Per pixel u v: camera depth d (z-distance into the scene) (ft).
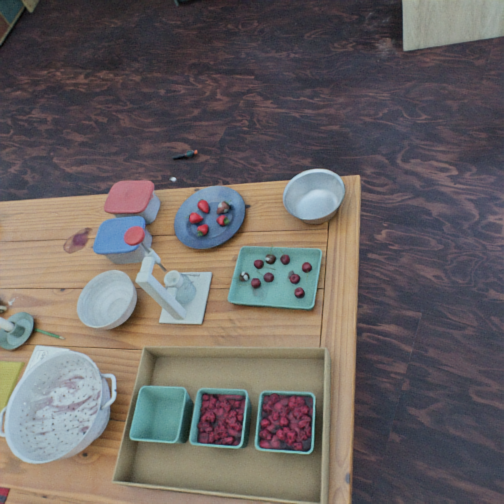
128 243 2.900
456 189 6.298
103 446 3.199
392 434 4.961
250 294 3.479
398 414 5.046
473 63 7.409
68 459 3.223
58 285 4.106
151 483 2.961
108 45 11.074
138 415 3.020
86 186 8.576
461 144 6.660
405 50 8.003
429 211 6.241
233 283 3.499
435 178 6.486
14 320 3.996
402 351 5.382
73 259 4.220
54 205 4.695
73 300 3.965
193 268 3.776
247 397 2.839
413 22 7.553
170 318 3.544
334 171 7.072
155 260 3.147
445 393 5.021
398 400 5.122
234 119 8.365
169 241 4.001
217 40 9.850
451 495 4.532
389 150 6.979
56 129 9.843
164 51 10.224
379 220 6.392
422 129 7.007
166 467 2.987
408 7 7.353
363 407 5.186
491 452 4.621
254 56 9.179
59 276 4.160
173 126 8.762
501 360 5.032
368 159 7.004
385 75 7.841
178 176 8.007
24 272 4.315
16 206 4.864
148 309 3.691
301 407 2.717
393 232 6.231
